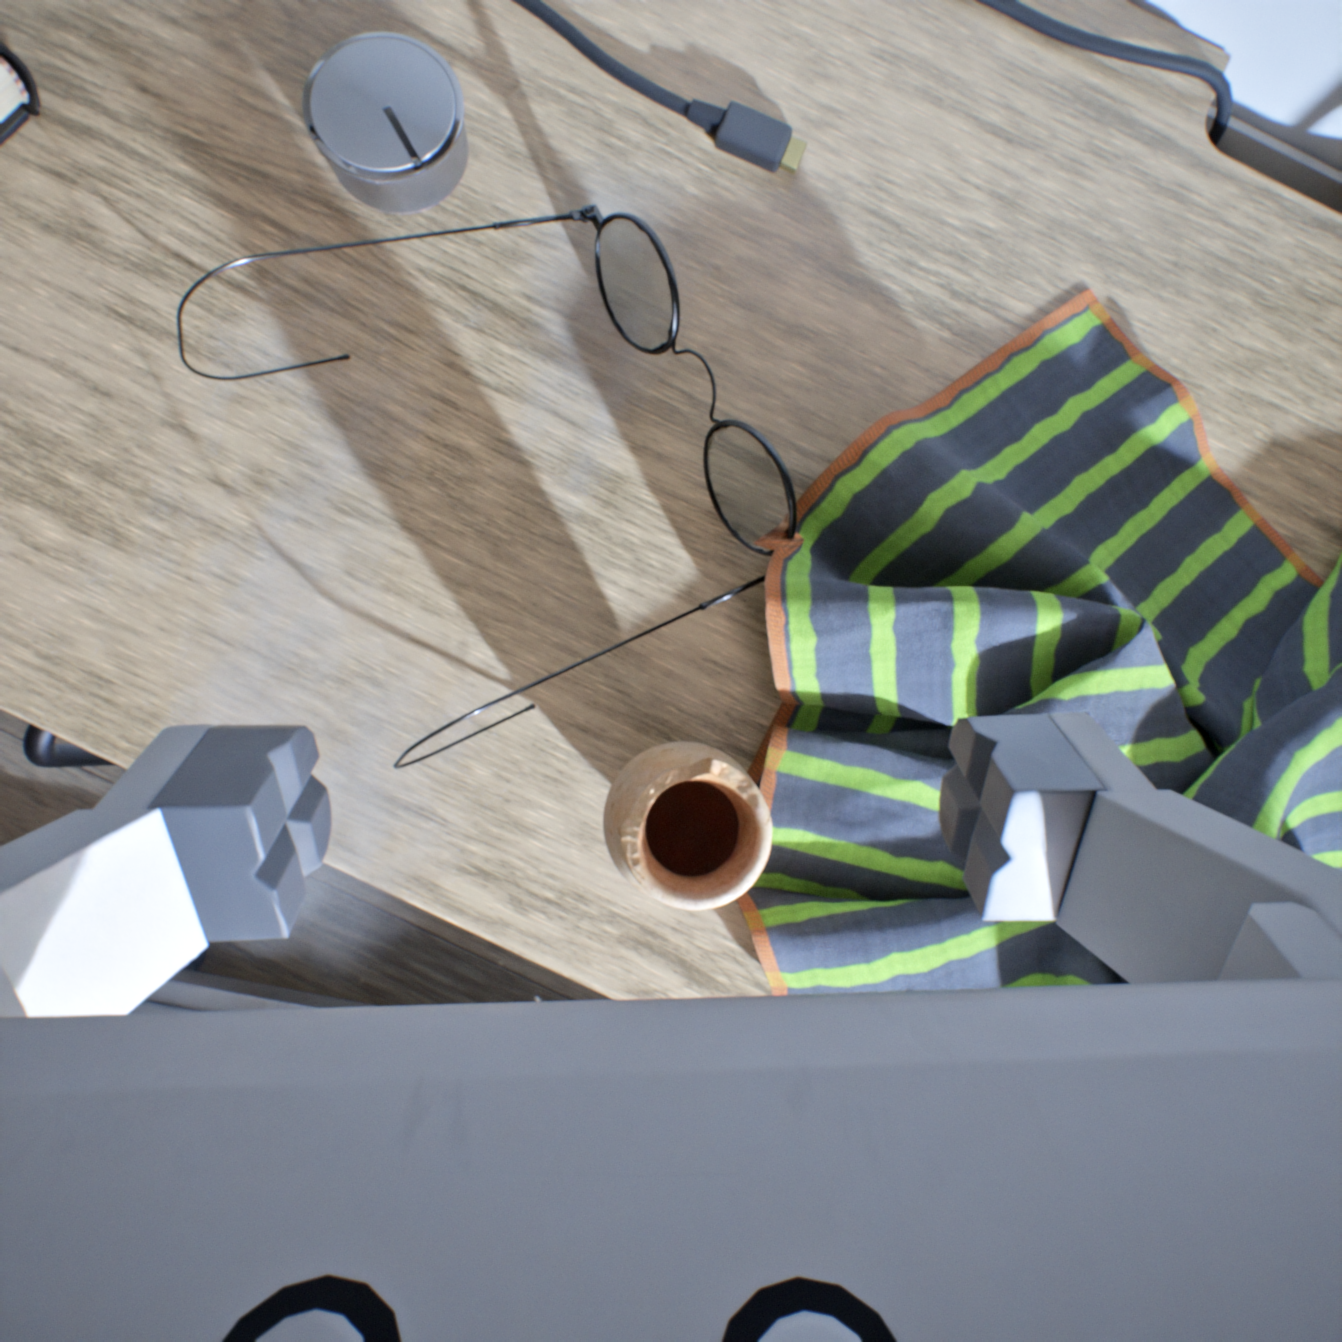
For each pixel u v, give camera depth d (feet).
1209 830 0.263
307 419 0.929
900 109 1.013
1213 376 1.011
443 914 0.892
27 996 0.243
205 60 0.957
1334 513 1.006
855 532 0.922
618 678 0.928
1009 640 0.821
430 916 2.845
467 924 0.893
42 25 0.947
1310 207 1.040
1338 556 1.002
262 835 0.279
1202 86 1.044
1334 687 0.847
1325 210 1.041
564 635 0.928
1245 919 0.234
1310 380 1.019
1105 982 0.835
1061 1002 0.175
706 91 0.997
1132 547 0.980
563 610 0.930
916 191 1.005
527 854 0.904
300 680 0.903
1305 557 0.998
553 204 0.971
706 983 0.905
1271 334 1.021
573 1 0.995
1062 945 0.863
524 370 0.951
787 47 1.009
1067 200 1.018
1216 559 0.986
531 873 0.902
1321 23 0.987
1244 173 1.038
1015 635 0.818
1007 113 1.022
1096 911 0.294
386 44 0.897
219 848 0.277
